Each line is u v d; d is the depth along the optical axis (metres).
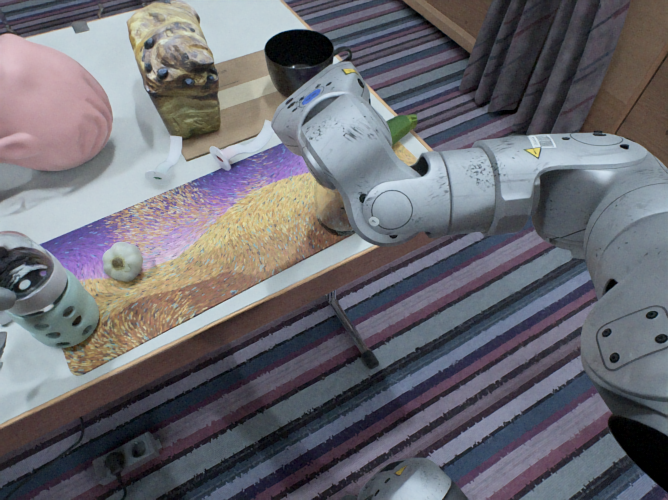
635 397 0.146
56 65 0.577
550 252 1.526
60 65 0.581
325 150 0.283
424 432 1.197
